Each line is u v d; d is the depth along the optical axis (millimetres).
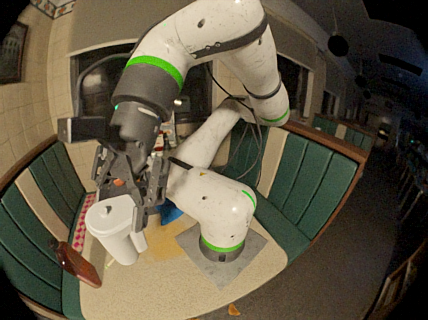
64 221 523
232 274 308
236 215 258
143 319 161
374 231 798
